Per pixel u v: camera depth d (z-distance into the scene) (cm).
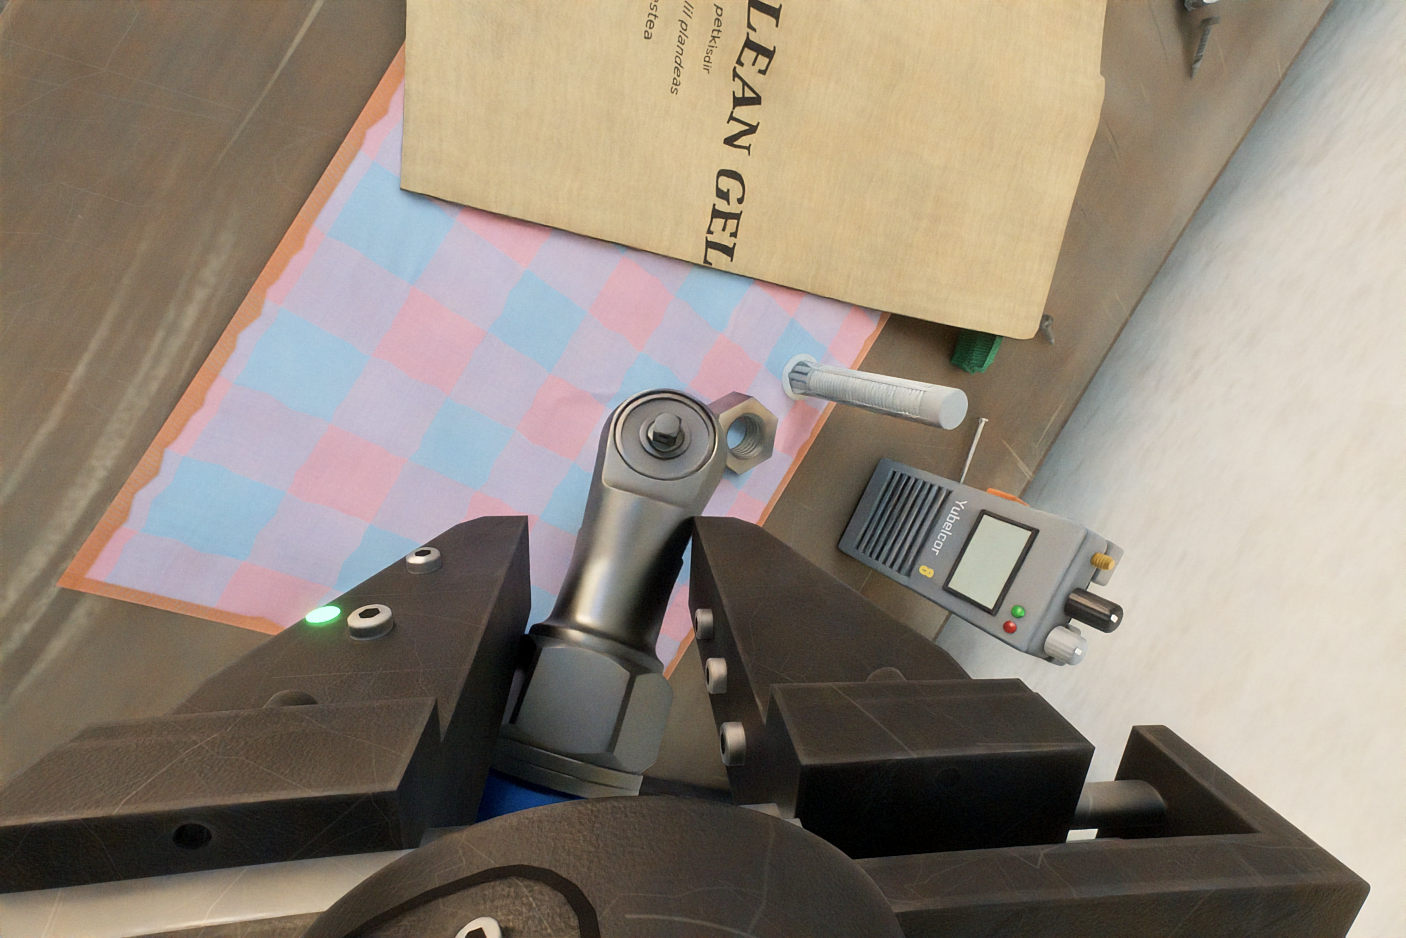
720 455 14.7
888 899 5.2
